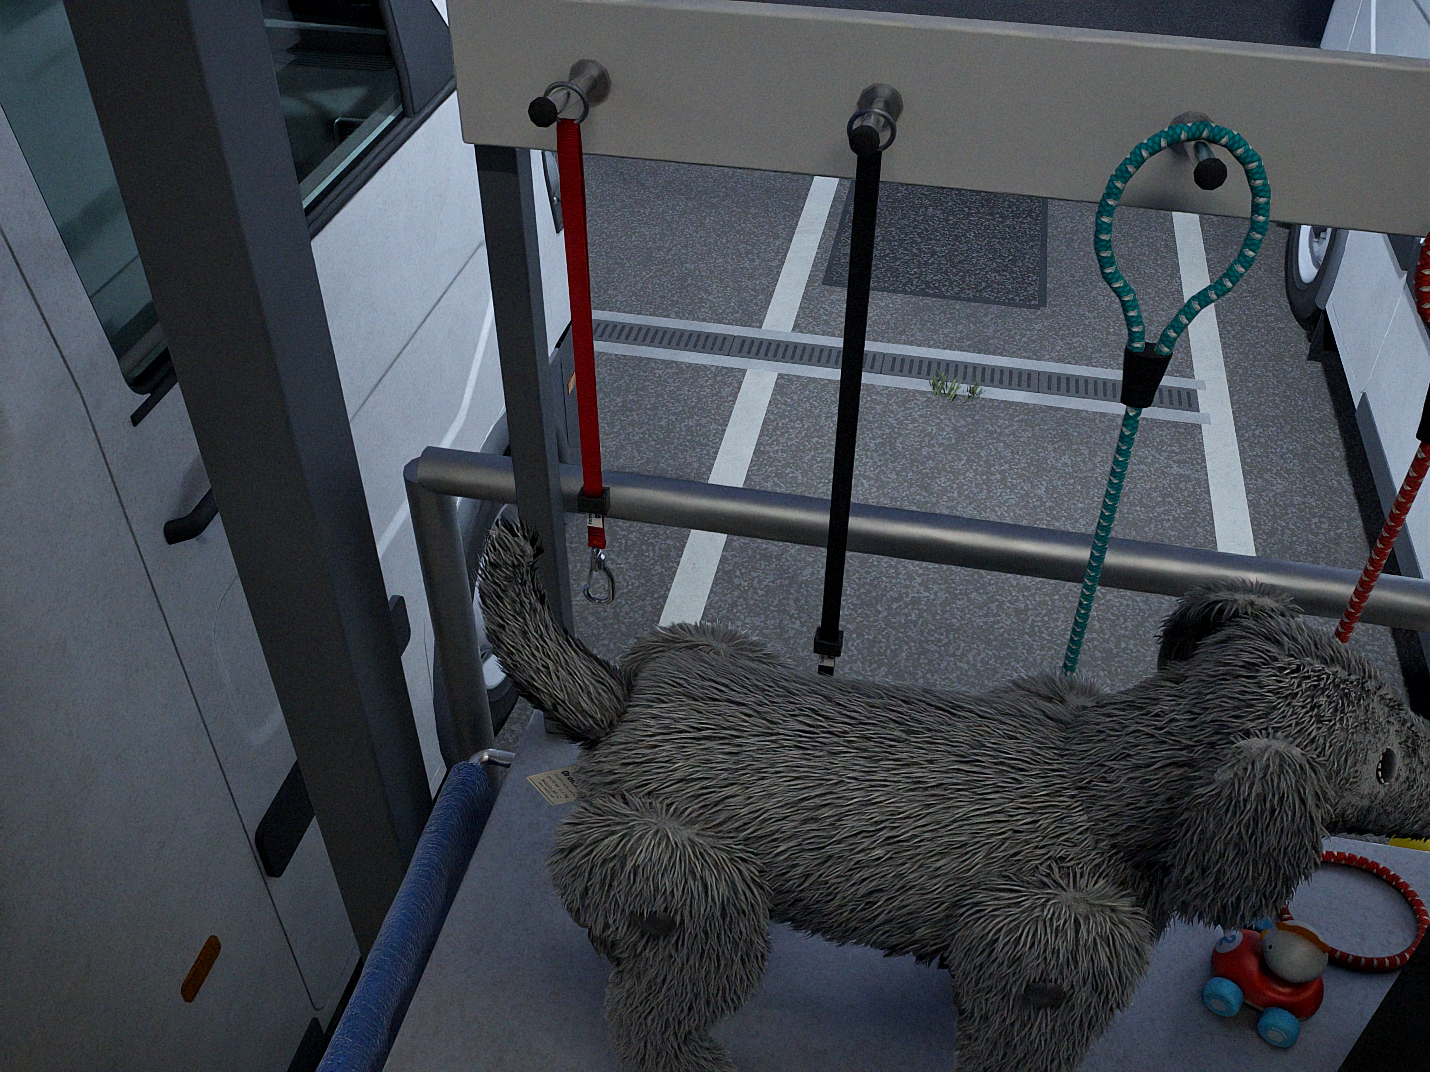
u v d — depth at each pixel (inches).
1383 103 27.85
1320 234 166.64
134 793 59.78
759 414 156.67
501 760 50.56
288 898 77.31
